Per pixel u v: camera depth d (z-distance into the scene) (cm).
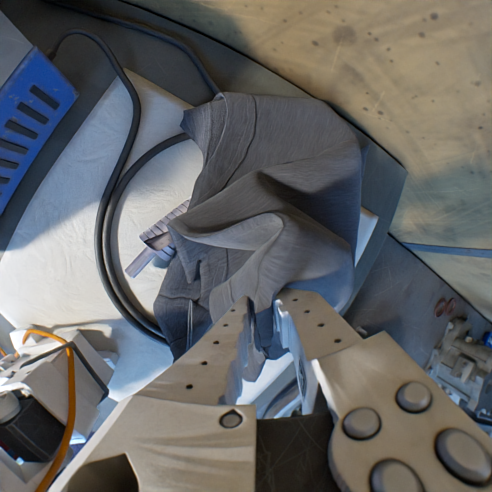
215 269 16.7
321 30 14.4
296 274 7.3
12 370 11.3
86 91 22.6
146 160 20.0
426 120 12.7
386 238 34.4
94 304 18.0
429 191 18.0
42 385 7.7
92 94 22.5
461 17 5.2
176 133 20.9
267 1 15.3
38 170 21.1
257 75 21.8
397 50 10.8
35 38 25.0
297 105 18.4
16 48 12.3
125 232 19.4
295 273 7.2
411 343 26.4
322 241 7.6
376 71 13.7
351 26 12.3
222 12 19.2
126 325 17.5
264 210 13.8
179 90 21.9
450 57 7.5
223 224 13.4
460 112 9.2
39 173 21.1
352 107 18.8
